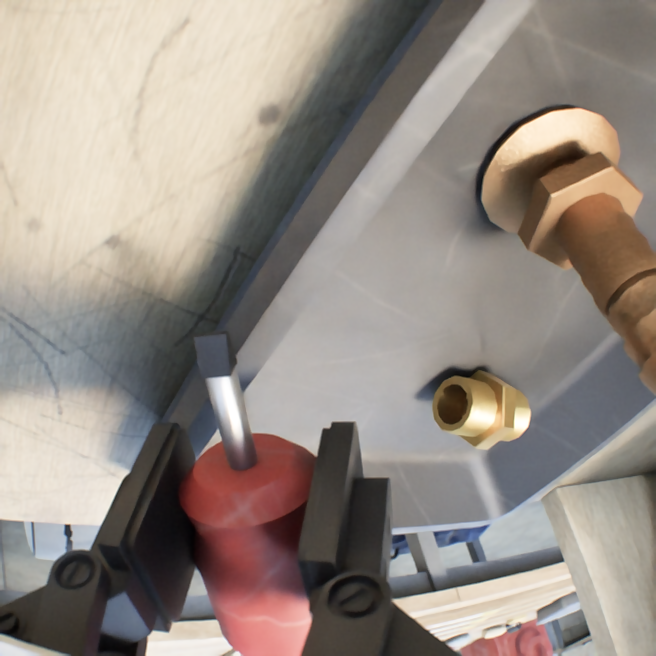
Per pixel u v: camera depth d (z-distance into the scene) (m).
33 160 0.127
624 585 0.371
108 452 0.229
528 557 1.450
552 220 0.150
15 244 0.144
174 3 0.109
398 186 0.160
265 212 0.160
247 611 0.134
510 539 4.123
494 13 0.090
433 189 0.164
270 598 0.131
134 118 0.128
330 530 0.112
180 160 0.140
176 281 0.170
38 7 0.098
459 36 0.094
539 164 0.155
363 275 0.183
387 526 0.128
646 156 0.171
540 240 0.155
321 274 0.130
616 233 0.138
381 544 0.117
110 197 0.143
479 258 0.191
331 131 0.145
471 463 0.308
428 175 0.159
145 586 0.122
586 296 0.223
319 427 0.246
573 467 0.272
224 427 0.130
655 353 0.123
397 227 0.172
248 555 0.129
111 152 0.133
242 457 0.133
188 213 0.153
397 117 0.105
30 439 0.210
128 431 0.221
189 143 0.137
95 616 0.103
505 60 0.135
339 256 0.127
